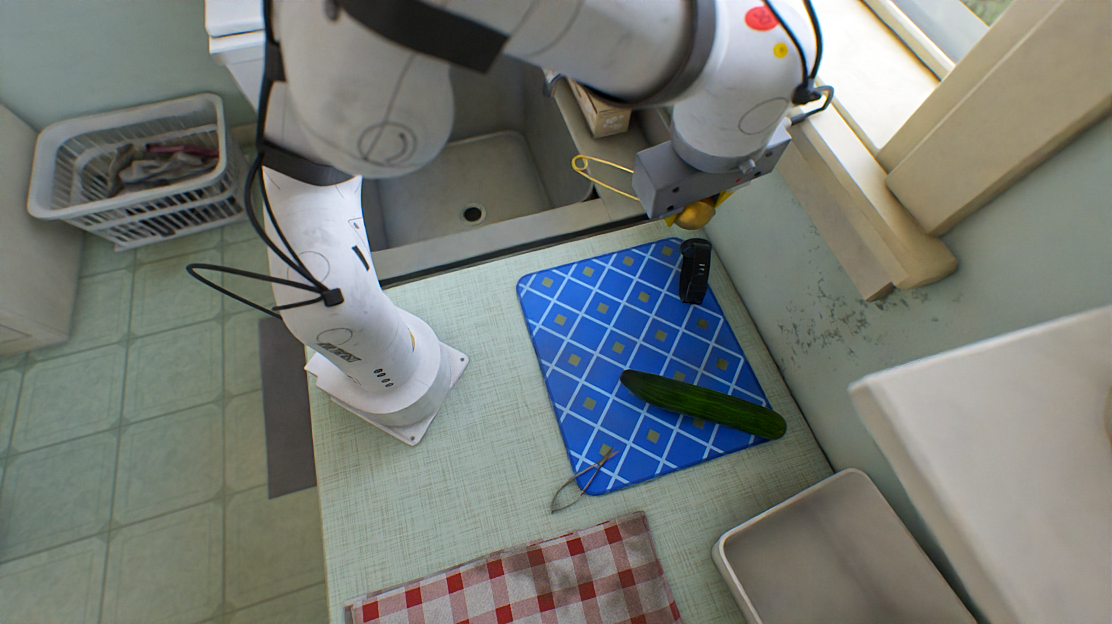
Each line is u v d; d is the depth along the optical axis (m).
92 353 1.596
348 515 0.549
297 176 0.393
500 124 1.154
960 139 0.323
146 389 1.540
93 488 1.411
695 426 0.587
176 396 1.529
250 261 1.749
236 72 0.950
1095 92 0.256
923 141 0.348
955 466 0.189
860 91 0.436
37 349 1.603
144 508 1.386
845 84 0.440
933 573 0.438
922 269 0.354
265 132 0.375
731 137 0.338
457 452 0.579
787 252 0.550
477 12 0.198
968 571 0.184
